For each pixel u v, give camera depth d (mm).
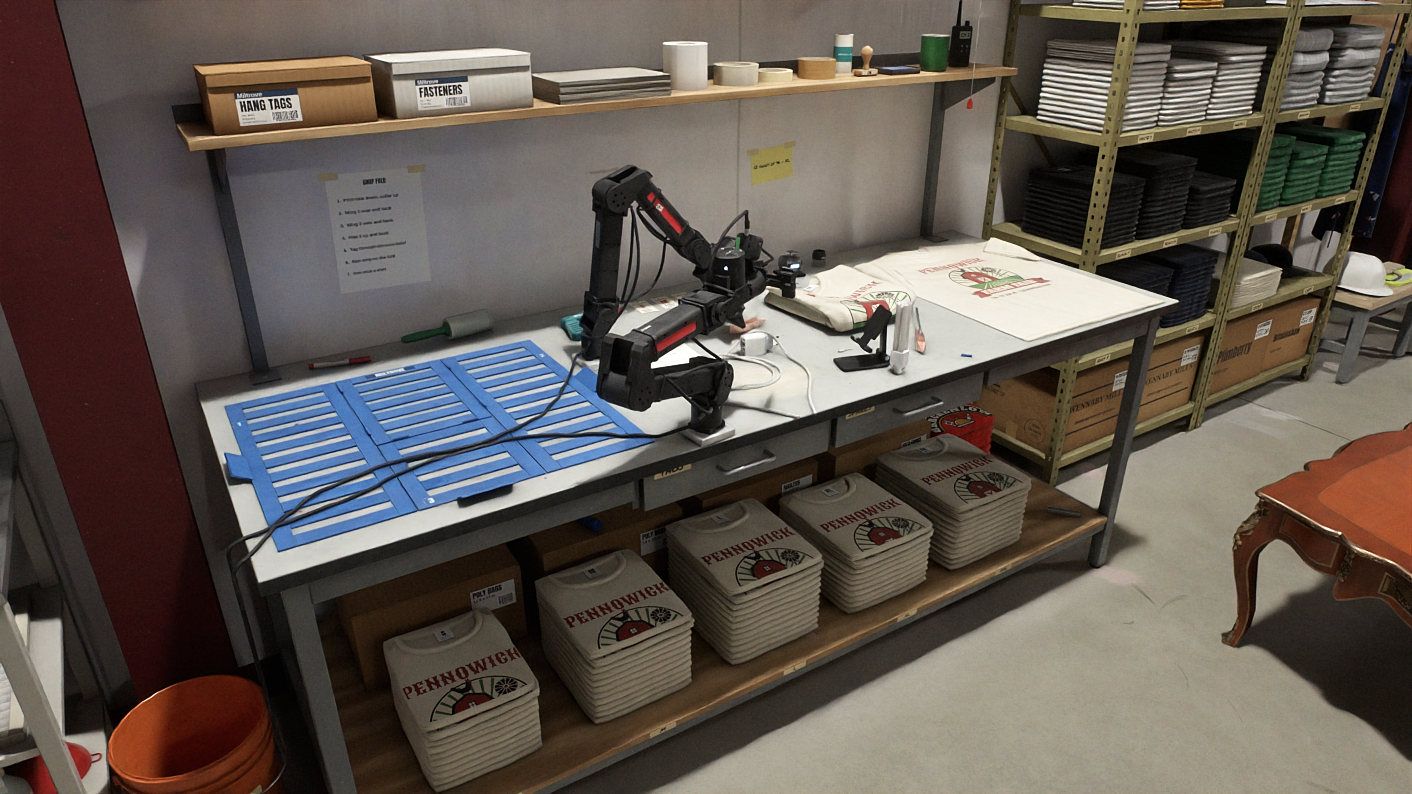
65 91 1534
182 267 1980
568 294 2517
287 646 2327
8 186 1541
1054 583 2866
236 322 2081
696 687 2179
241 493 1627
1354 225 4274
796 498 2574
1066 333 2324
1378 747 2257
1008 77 3074
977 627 2679
